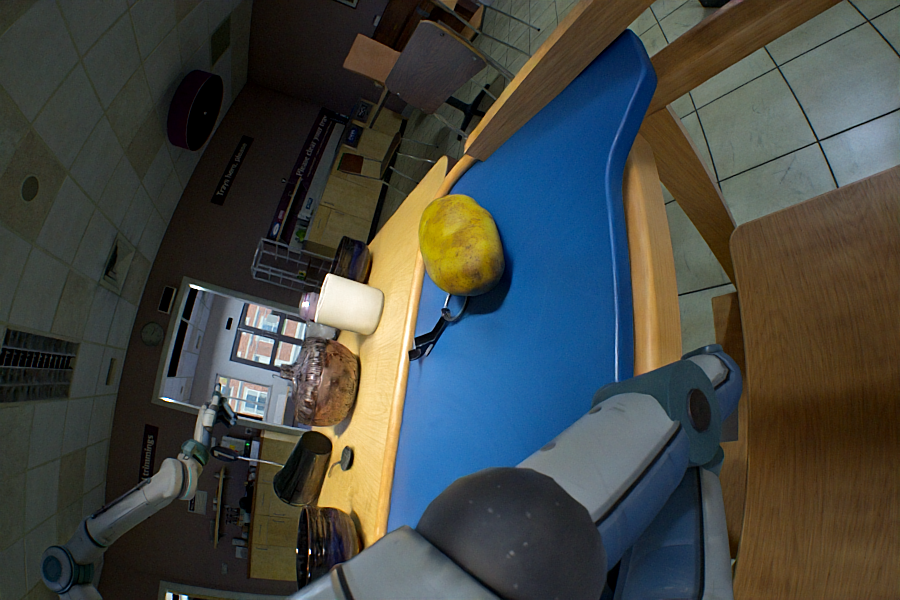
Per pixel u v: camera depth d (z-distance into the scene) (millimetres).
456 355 250
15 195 1066
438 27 662
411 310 338
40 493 1502
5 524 1016
